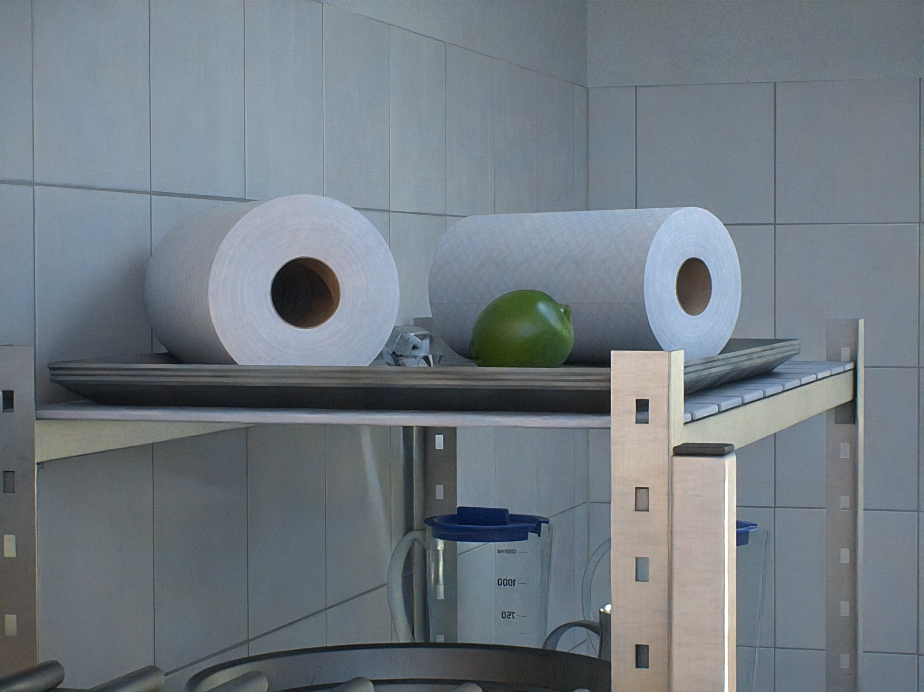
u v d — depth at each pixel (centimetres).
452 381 134.8
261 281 140.0
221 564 177.7
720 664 116.2
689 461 116.3
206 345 144.8
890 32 278.8
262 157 185.2
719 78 285.3
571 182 283.4
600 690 162.4
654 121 288.1
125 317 160.7
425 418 132.3
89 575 155.5
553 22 274.2
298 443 193.4
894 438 280.4
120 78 159.6
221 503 177.6
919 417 279.4
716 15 285.2
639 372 127.1
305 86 194.5
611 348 175.6
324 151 199.0
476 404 136.2
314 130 196.6
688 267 177.1
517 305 149.6
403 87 219.7
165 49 167.0
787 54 282.7
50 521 149.9
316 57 197.0
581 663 165.2
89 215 155.2
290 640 191.9
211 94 175.1
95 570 156.4
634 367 127.2
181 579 170.3
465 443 240.4
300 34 193.3
